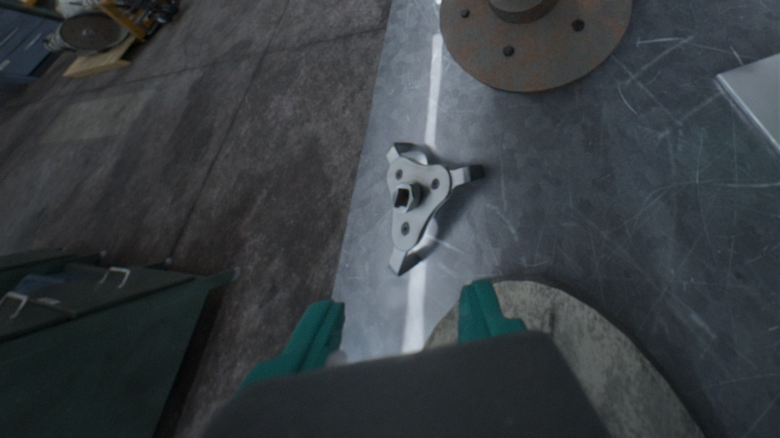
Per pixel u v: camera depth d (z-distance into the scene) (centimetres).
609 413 14.1
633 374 16.0
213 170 151.0
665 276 18.8
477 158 27.1
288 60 177.9
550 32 28.7
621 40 28.1
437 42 36.5
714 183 20.3
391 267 21.7
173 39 255.3
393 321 22.8
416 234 21.9
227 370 98.0
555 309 18.5
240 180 140.6
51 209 185.4
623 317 18.5
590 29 27.4
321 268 104.6
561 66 26.7
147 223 148.0
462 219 24.8
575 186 23.1
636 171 22.2
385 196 28.3
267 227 121.5
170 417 96.7
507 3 29.6
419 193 23.0
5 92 329.5
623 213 21.2
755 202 19.1
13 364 70.3
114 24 268.6
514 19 30.0
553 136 25.7
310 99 152.8
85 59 281.5
